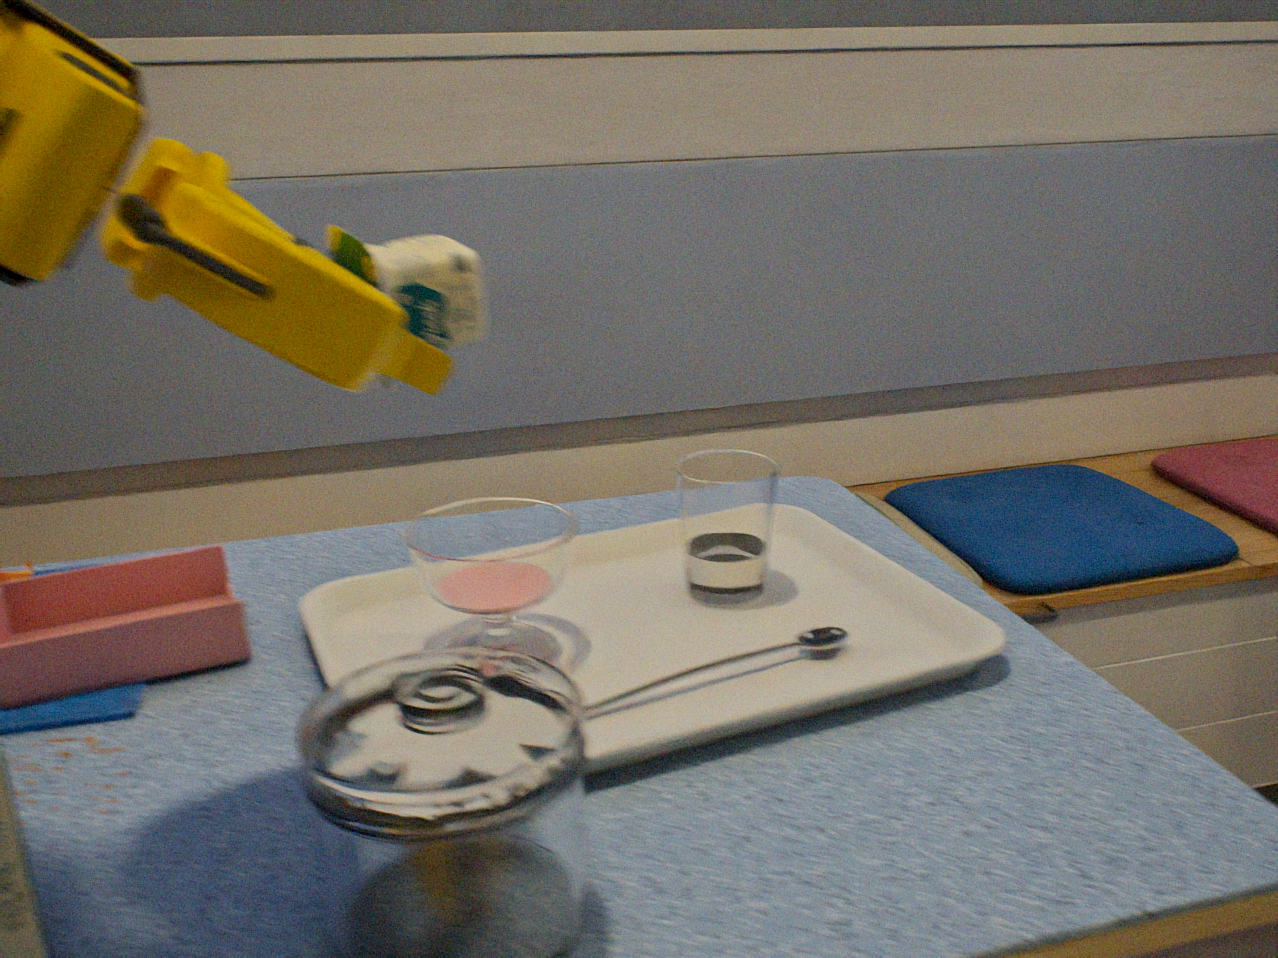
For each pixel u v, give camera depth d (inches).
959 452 76.92
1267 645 65.02
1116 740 25.38
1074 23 71.46
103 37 57.79
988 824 22.67
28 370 59.10
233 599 31.65
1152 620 62.14
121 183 59.86
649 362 67.82
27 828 23.27
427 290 19.11
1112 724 26.00
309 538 37.76
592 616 31.55
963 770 24.43
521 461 68.85
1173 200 74.49
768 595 32.55
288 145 61.42
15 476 60.18
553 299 65.38
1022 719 26.28
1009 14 70.15
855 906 20.53
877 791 23.79
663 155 66.96
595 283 65.79
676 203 65.89
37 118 13.83
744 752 25.27
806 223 68.26
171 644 28.53
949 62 69.84
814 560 34.81
